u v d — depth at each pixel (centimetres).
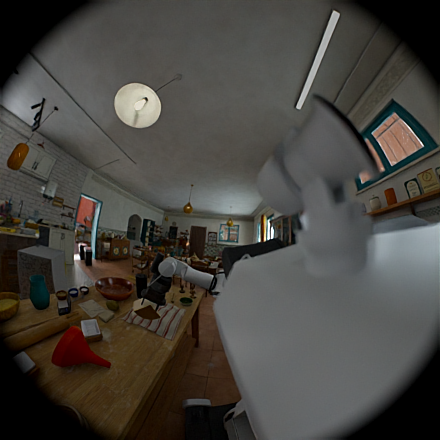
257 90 71.6
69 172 104.0
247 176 269.8
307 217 6.1
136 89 26.5
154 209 625.0
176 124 128.1
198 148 185.7
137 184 331.9
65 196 105.0
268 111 98.2
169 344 26.6
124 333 21.0
